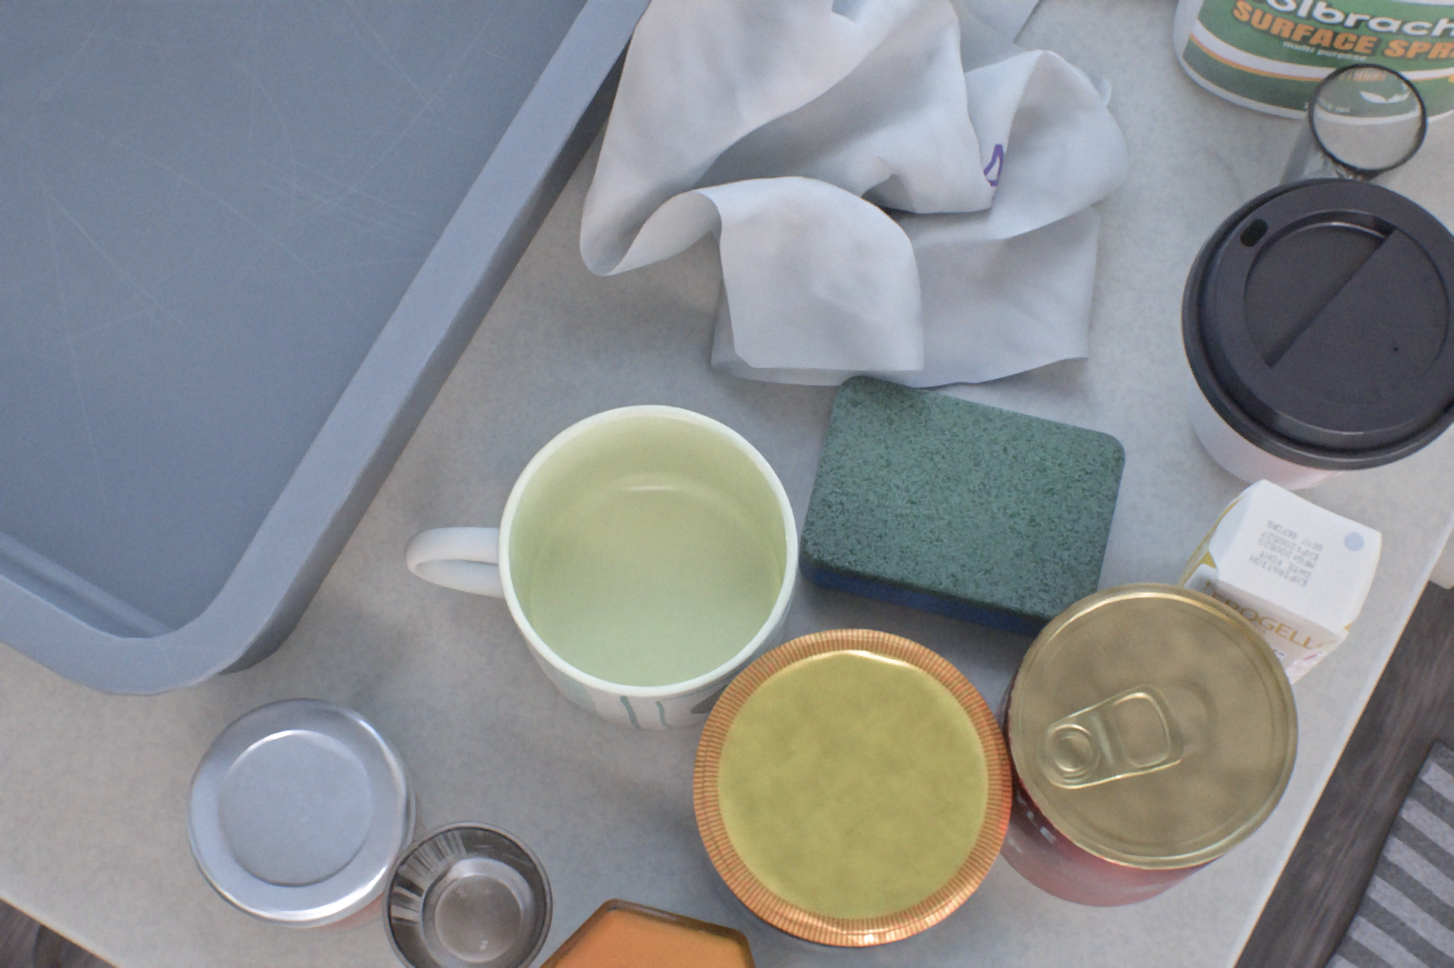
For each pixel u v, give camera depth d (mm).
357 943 796
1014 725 700
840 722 704
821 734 703
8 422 838
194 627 695
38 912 800
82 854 804
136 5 876
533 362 845
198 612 820
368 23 873
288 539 701
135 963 795
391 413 710
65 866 804
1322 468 746
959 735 702
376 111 864
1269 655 704
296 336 844
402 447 826
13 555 823
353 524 816
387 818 743
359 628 822
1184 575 784
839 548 794
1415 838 1693
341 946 796
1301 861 1700
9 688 819
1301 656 731
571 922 797
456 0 875
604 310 849
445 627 822
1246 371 738
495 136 861
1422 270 747
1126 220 854
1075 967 790
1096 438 801
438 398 842
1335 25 786
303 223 854
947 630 819
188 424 837
